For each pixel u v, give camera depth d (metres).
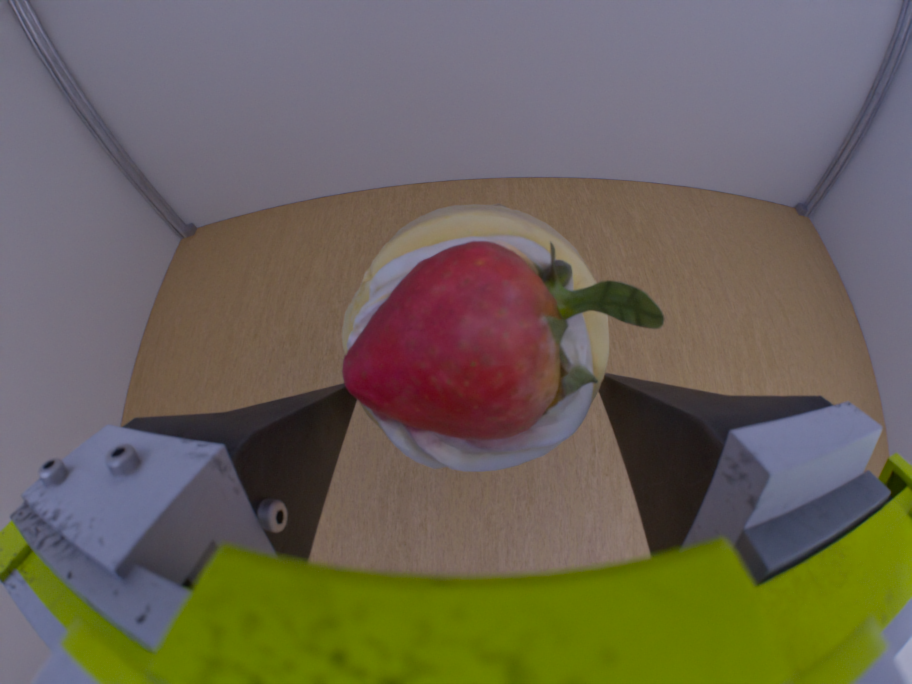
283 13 0.236
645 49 0.264
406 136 0.415
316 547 0.304
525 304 0.059
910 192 0.137
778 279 0.362
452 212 0.086
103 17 0.137
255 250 0.481
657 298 0.374
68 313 0.294
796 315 0.336
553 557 0.279
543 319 0.060
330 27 0.264
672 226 0.416
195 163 0.407
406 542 0.300
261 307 0.433
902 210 0.165
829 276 0.351
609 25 0.248
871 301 0.273
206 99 0.314
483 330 0.058
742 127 0.318
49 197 0.229
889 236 0.208
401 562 0.292
